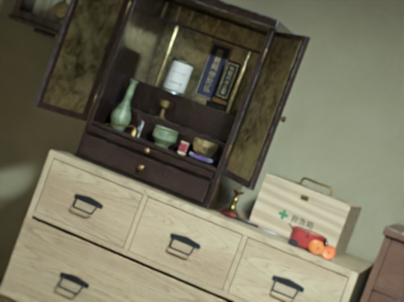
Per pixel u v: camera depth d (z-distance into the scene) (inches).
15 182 143.43
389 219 128.94
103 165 123.80
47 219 122.01
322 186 131.50
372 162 129.91
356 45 131.30
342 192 130.75
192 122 129.10
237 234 115.52
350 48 131.49
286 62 112.63
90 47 120.99
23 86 143.90
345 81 131.43
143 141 122.56
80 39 119.21
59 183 121.84
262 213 123.21
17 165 143.49
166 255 117.69
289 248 113.80
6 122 144.32
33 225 120.28
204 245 116.51
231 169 117.08
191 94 135.34
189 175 120.07
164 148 121.79
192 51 135.63
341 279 112.03
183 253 116.04
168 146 124.89
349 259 122.80
